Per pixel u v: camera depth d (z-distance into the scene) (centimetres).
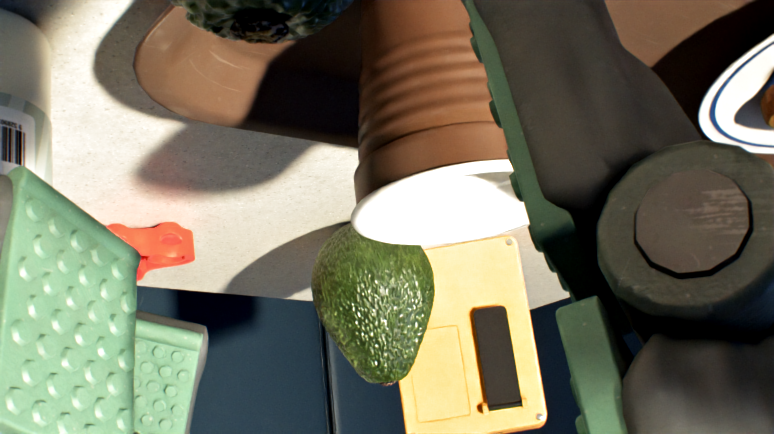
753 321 6.8
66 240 11.5
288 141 43.0
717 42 37.8
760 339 6.9
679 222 7.0
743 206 6.8
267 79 35.2
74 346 11.0
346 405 120.0
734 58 39.5
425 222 32.3
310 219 54.1
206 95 33.8
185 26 28.3
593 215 7.5
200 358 20.5
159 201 48.1
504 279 61.8
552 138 7.9
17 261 10.5
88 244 11.9
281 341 115.0
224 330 109.5
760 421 6.3
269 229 54.9
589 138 7.8
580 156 7.7
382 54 28.7
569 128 7.9
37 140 28.6
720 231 6.7
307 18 14.2
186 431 20.9
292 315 117.2
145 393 20.5
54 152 40.4
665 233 6.9
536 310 152.9
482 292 61.7
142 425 20.6
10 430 9.6
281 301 116.5
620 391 6.7
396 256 52.4
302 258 61.6
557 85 8.1
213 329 108.5
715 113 40.4
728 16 35.6
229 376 108.4
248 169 45.6
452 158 26.2
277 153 44.2
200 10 14.1
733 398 6.4
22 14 29.6
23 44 28.9
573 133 7.8
